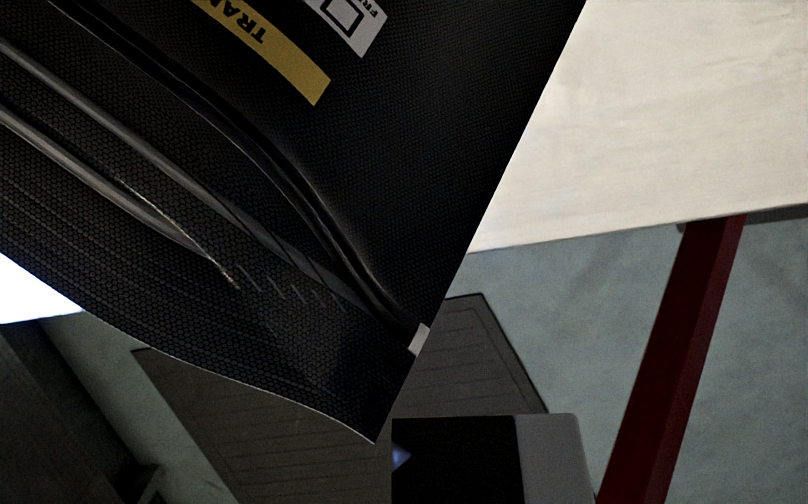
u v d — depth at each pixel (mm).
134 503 2323
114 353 2241
